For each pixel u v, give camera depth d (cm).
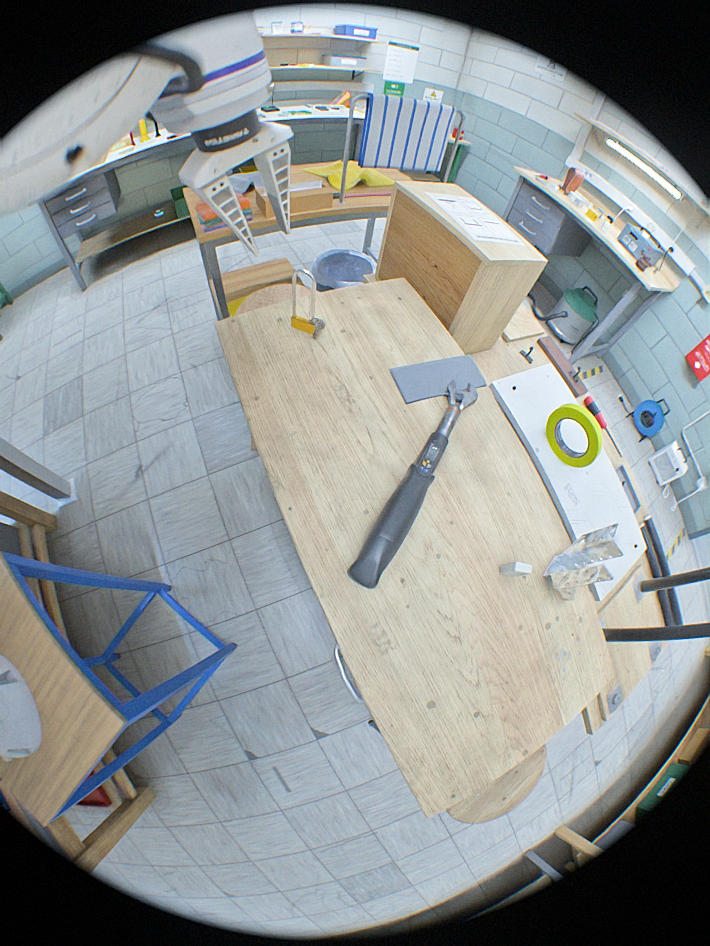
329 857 82.2
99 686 36.7
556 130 111.2
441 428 51.3
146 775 91.8
